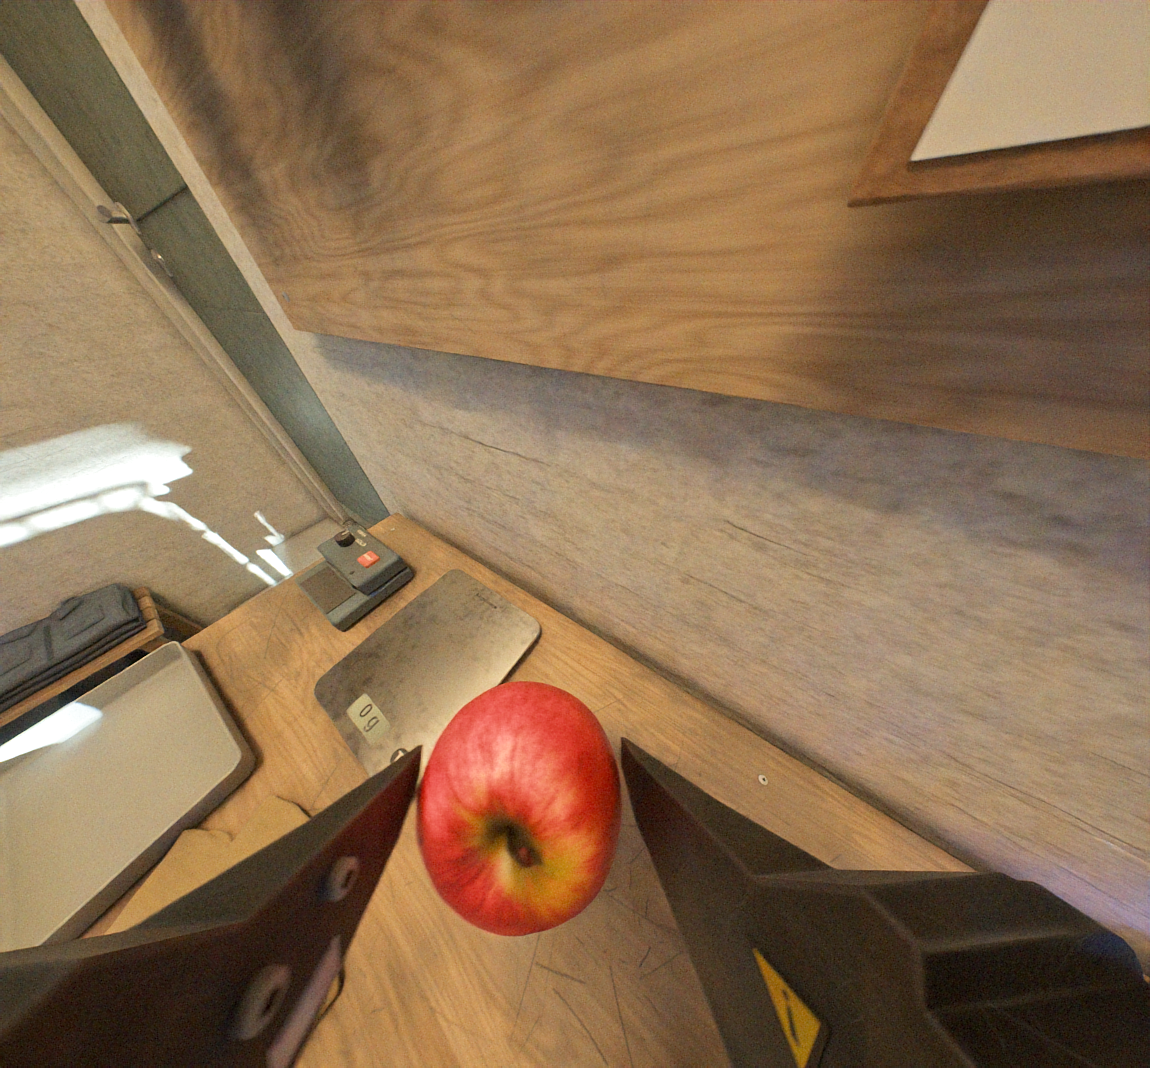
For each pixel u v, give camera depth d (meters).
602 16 0.098
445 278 0.197
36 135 0.644
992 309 0.088
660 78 0.099
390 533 0.596
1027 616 0.140
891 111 0.070
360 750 0.314
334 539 0.475
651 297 0.136
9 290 0.724
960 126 0.066
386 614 0.459
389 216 0.194
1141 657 0.126
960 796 0.226
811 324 0.112
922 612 0.165
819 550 0.178
